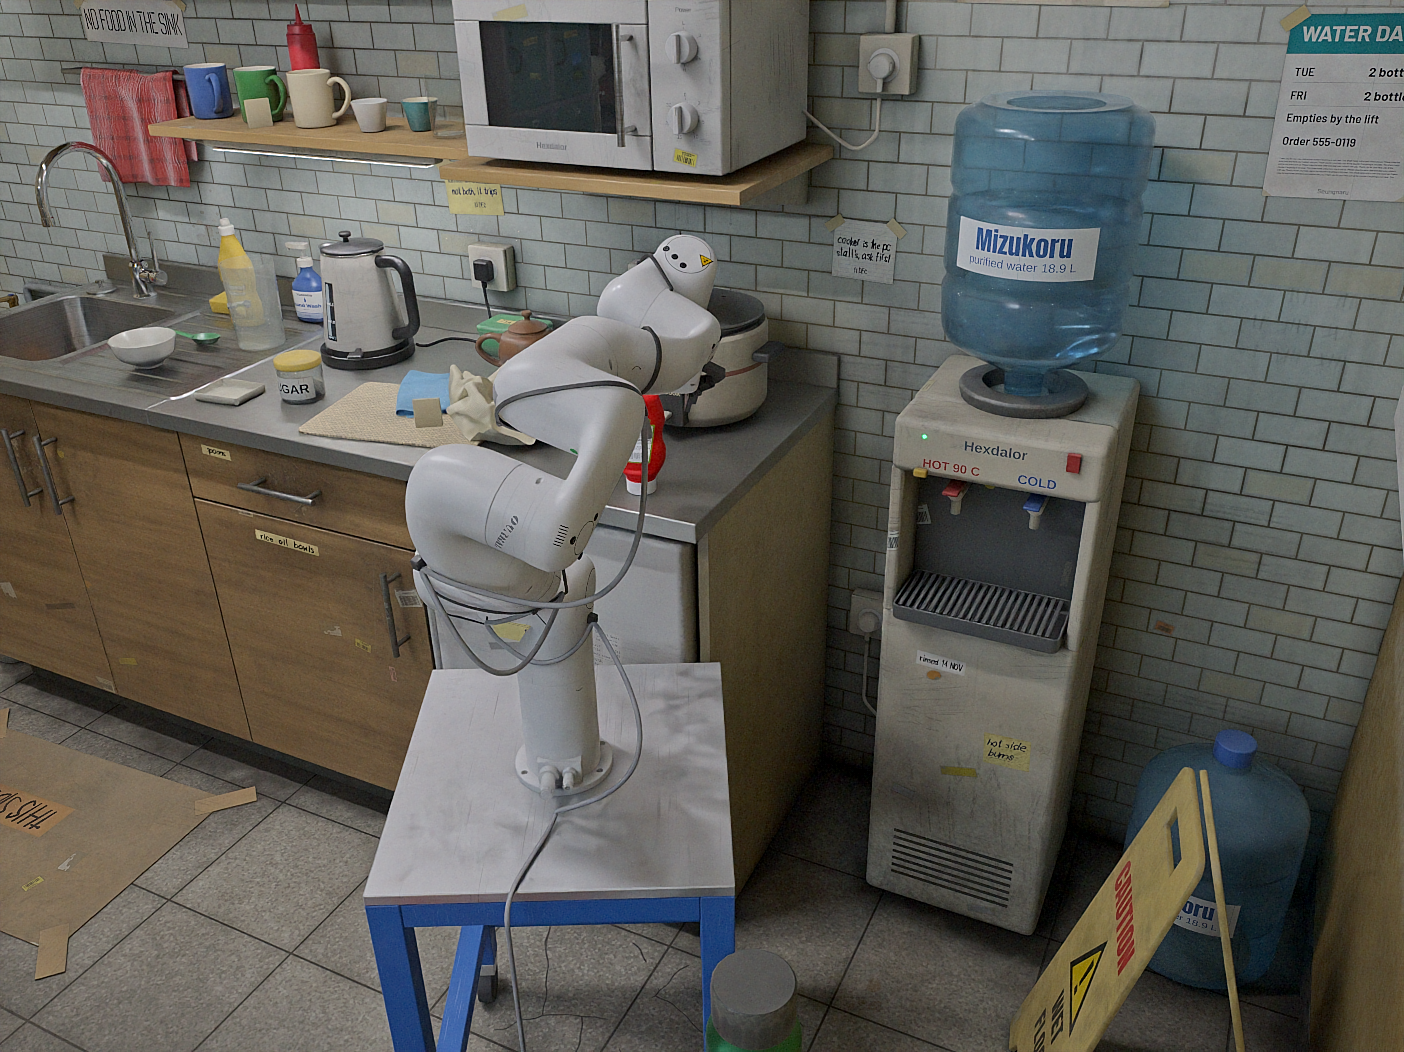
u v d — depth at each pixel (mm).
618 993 2008
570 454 1903
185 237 2722
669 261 1354
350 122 2268
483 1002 1998
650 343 1237
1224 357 1828
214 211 2646
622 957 2076
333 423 2026
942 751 1982
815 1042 1914
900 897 2187
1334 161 1650
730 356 1904
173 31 2473
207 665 2435
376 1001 2004
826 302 2084
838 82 1909
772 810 2291
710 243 2134
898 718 1993
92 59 2611
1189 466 1924
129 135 2587
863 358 2098
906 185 1932
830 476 2215
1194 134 1714
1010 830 1990
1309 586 1922
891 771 2049
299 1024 1966
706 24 1595
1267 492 1887
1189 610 2031
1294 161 1672
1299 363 1784
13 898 2228
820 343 2123
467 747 1560
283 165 2499
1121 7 1686
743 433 1963
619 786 1350
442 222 2379
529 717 1450
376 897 1331
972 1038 1914
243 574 2248
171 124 2293
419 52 2233
